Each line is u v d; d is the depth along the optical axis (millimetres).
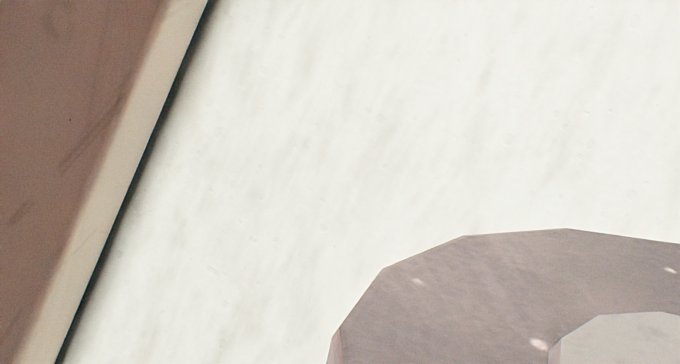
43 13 391
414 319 50
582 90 342
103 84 380
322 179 369
